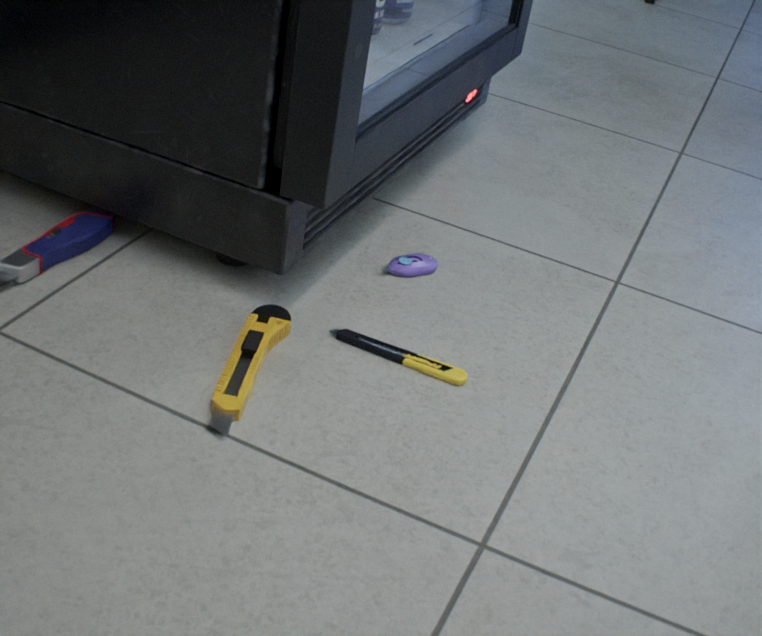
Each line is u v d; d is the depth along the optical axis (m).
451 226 1.131
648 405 0.894
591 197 1.258
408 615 0.650
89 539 0.662
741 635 0.674
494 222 1.156
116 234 1.005
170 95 0.883
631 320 1.016
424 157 1.283
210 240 0.941
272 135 0.870
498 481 0.777
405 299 0.984
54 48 0.914
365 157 0.922
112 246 0.984
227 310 0.920
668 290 1.082
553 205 1.220
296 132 0.846
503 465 0.794
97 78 0.909
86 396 0.787
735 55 1.971
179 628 0.613
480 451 0.805
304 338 0.901
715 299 1.082
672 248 1.172
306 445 0.779
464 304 0.992
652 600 0.692
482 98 1.374
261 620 0.629
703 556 0.737
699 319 1.039
